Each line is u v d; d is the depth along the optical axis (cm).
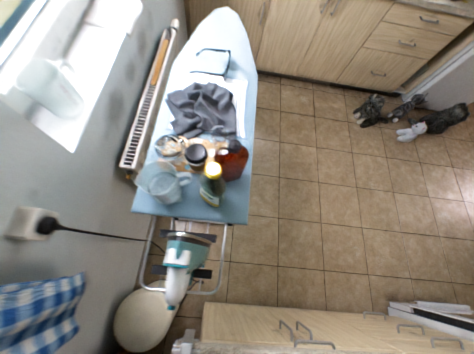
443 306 128.1
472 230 172.3
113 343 102.6
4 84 51.2
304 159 176.6
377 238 159.3
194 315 126.4
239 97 80.7
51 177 50.9
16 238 41.5
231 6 146.7
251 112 78.9
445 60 171.9
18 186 42.8
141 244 124.9
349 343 76.6
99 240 76.9
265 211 155.7
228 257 140.8
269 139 179.4
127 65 80.3
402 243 160.4
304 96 202.6
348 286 143.9
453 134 209.6
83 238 67.0
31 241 47.6
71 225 60.5
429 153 196.6
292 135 184.0
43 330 44.1
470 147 206.1
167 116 73.6
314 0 138.8
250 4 144.4
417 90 198.7
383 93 214.6
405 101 209.4
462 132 212.3
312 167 174.8
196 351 51.2
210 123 71.3
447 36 152.2
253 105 80.3
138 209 60.9
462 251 164.3
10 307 35.3
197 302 129.1
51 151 49.9
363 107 186.9
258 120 185.3
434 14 140.1
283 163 172.6
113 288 94.3
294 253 147.3
